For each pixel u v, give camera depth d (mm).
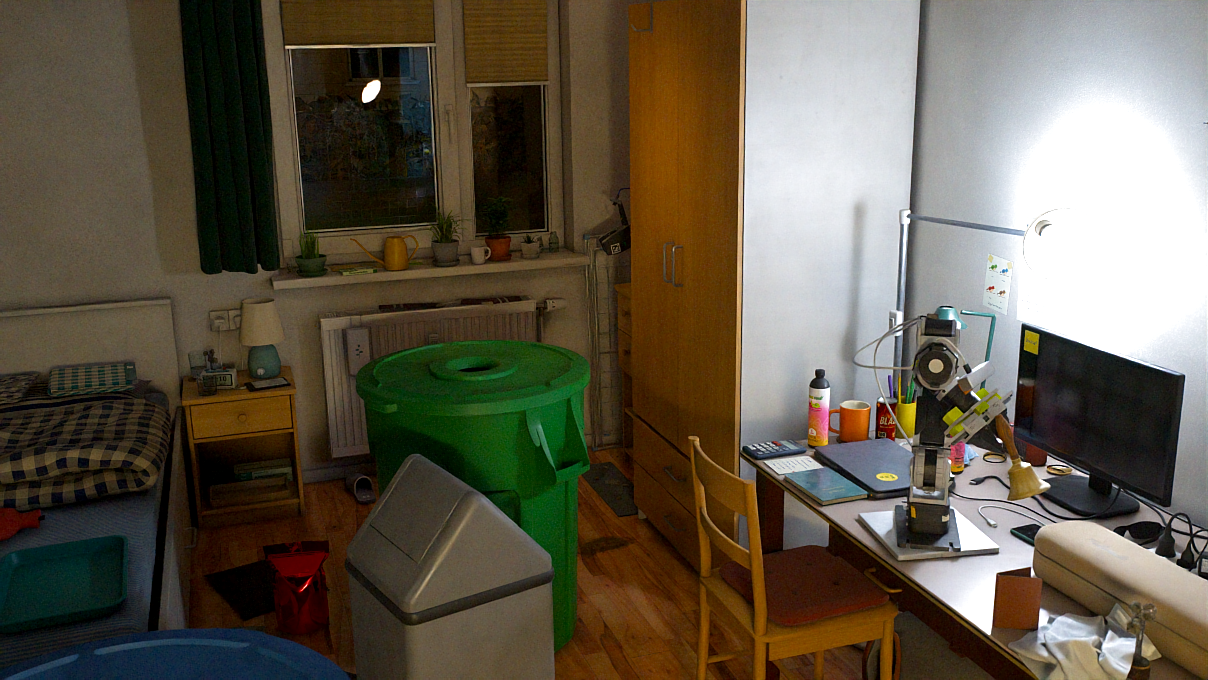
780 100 3192
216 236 4282
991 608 2126
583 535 4247
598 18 4752
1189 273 2466
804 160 3261
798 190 3277
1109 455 2507
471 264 4738
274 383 4376
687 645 3454
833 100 3245
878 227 3392
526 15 4775
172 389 4514
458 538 2411
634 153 3988
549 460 3112
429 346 3600
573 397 3218
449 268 4684
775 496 2983
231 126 4166
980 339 3180
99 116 4237
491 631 2509
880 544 2406
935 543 2352
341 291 4679
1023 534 2417
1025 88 2904
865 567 2478
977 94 3088
